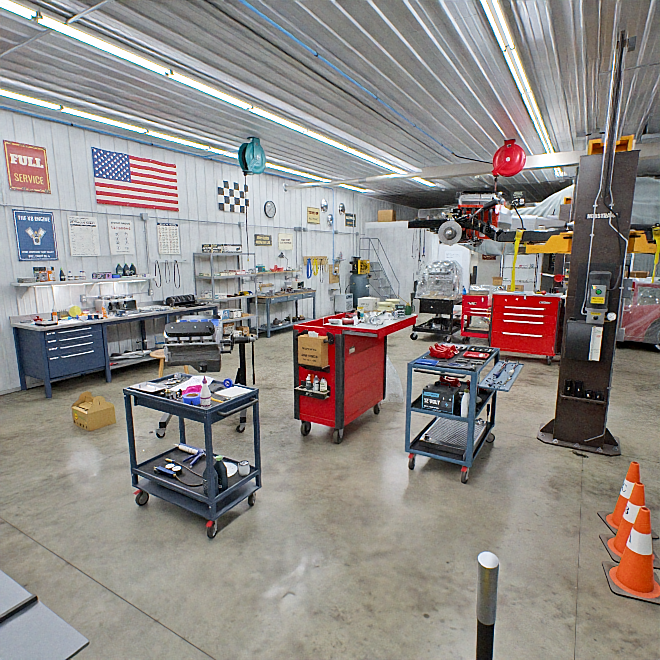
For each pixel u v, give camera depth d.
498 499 3.192
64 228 6.096
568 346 3.802
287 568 2.498
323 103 5.369
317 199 11.551
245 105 5.205
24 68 4.340
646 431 4.401
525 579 2.409
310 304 11.731
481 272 14.673
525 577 2.424
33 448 4.051
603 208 3.677
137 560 2.566
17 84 4.751
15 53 4.002
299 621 2.138
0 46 3.882
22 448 4.052
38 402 5.309
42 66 4.297
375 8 3.273
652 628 2.093
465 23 3.509
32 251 5.754
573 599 2.269
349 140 7.137
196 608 2.218
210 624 2.122
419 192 13.231
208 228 8.351
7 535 2.798
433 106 5.489
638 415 4.835
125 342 7.076
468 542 2.719
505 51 3.824
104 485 3.400
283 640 2.033
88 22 3.453
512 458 3.830
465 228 5.605
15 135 5.470
